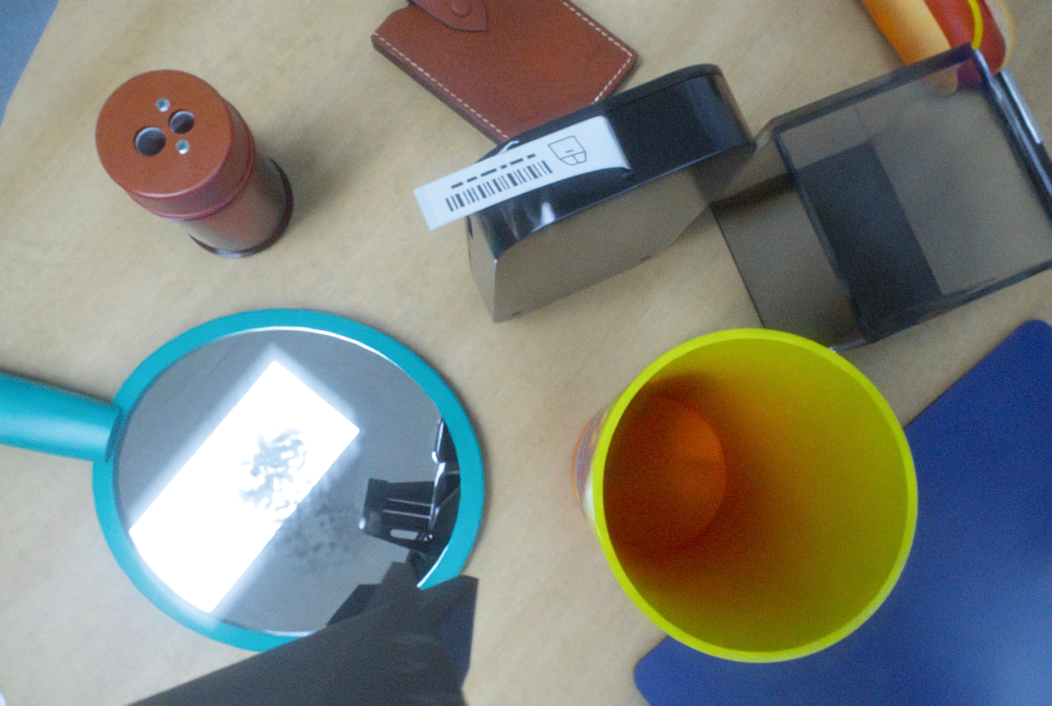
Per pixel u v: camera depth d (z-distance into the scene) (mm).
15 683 296
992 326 328
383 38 321
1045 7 345
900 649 309
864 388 195
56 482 305
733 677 305
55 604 300
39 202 317
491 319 319
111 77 324
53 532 303
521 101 320
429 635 52
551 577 309
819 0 341
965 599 312
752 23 339
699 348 197
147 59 325
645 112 190
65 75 323
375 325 317
